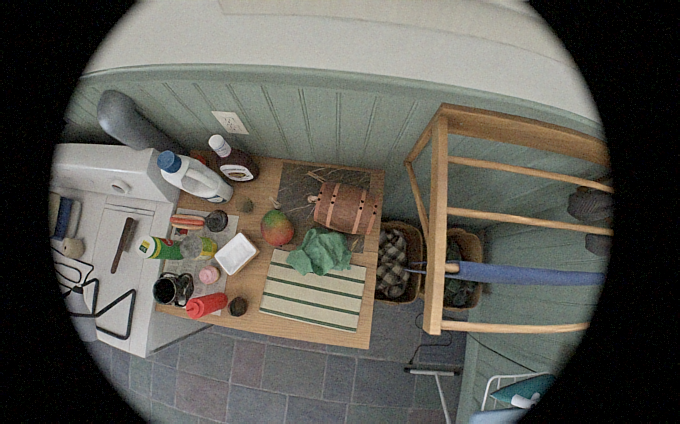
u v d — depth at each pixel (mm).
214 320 773
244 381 1520
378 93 490
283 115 622
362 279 790
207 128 742
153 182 728
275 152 856
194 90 551
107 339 735
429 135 586
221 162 729
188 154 918
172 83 528
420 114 543
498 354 1214
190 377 1523
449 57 381
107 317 753
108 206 841
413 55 391
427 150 701
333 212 683
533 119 477
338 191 693
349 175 875
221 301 739
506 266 445
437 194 465
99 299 767
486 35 309
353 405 1479
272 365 1544
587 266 773
